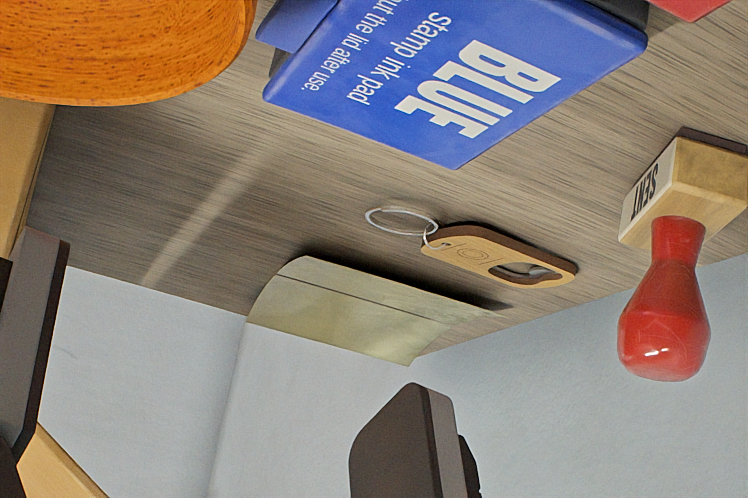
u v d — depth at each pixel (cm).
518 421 55.6
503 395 57.8
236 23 18.8
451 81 25.4
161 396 118.2
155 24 21.9
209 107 34.1
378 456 17.0
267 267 51.7
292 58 25.9
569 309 53.1
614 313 49.1
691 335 29.7
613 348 48.6
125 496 116.3
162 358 118.3
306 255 46.1
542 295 47.8
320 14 23.3
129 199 44.9
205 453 120.3
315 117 29.0
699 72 25.9
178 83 21.6
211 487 118.3
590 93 28.4
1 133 28.9
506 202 37.7
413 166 36.1
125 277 58.5
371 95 27.0
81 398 114.3
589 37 22.0
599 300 50.6
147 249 52.2
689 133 29.0
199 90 32.9
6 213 29.0
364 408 77.8
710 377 41.4
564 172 34.1
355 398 80.1
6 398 11.5
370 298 53.8
